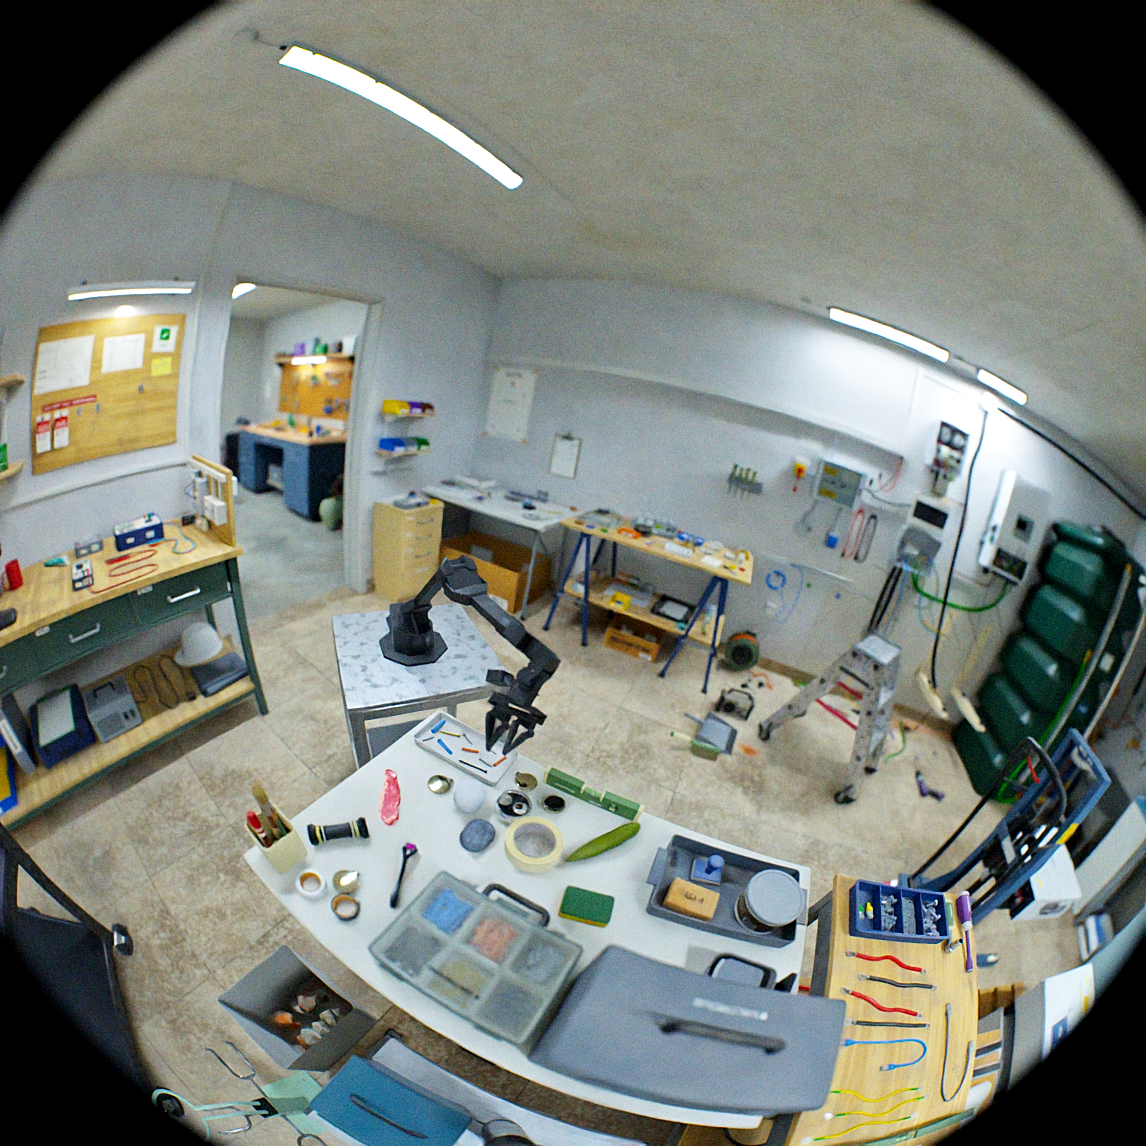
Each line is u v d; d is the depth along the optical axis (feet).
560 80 1.915
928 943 1.222
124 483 3.519
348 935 1.395
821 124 1.650
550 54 1.518
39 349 1.315
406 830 2.159
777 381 7.648
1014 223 1.212
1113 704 3.397
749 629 9.449
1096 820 2.189
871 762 6.151
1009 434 5.334
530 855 2.203
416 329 7.847
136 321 2.695
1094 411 2.690
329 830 1.876
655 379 8.656
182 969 1.331
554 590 11.462
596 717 7.014
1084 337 1.640
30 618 1.525
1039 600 5.126
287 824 1.708
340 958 1.254
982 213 1.462
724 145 2.564
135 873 1.913
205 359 4.103
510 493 10.538
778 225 3.932
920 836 4.578
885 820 5.044
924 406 6.281
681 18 0.861
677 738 6.537
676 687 8.261
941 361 5.727
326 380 13.386
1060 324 1.911
